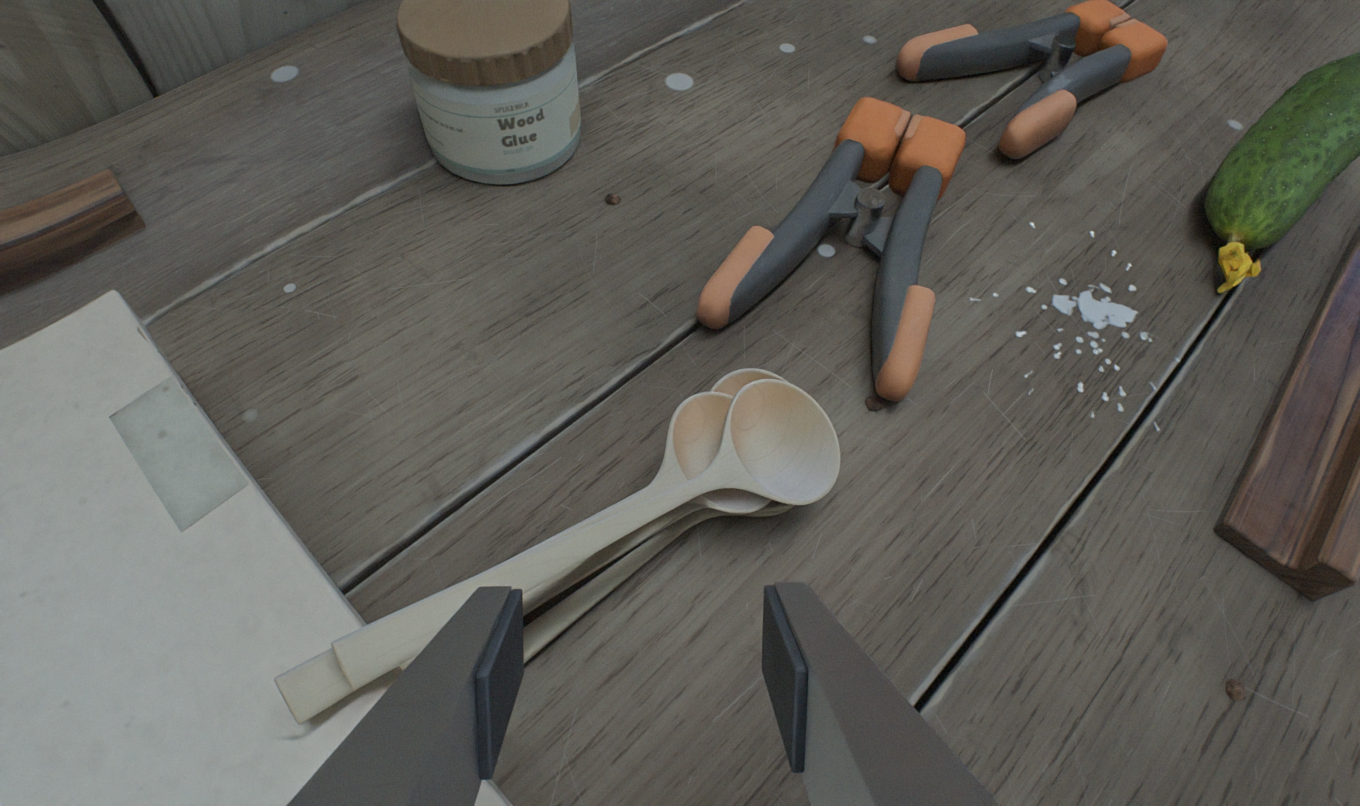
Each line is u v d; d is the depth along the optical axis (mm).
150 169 364
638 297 332
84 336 229
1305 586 265
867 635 255
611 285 335
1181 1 509
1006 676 249
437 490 276
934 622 259
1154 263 360
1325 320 333
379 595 254
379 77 410
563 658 246
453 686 106
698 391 306
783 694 126
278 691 176
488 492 277
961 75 430
